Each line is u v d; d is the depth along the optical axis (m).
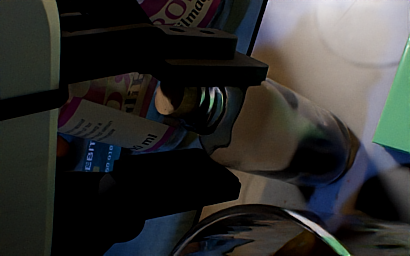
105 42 0.109
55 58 0.099
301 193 0.216
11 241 0.108
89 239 0.132
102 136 0.254
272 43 0.252
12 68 0.092
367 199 0.191
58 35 0.099
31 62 0.094
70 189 0.147
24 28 0.091
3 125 0.095
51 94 0.099
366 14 0.212
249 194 0.239
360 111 0.203
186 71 0.124
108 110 0.239
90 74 0.111
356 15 0.216
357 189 0.195
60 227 0.124
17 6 0.088
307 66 0.230
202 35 0.134
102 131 0.248
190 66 0.124
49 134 0.104
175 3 0.251
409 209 0.177
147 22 0.120
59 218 0.123
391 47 0.199
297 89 0.232
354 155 0.200
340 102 0.212
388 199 0.184
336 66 0.218
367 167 0.194
